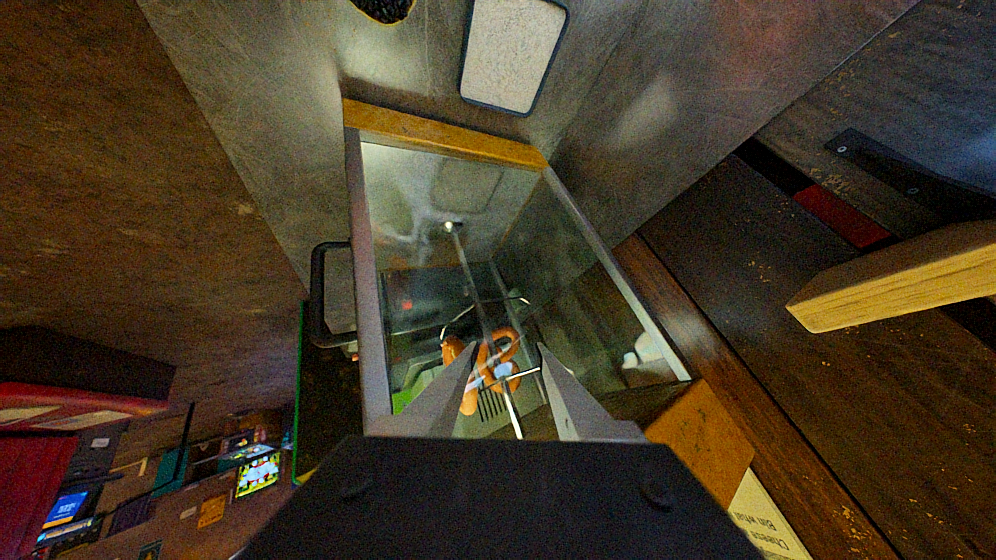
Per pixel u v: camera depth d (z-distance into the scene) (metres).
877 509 0.260
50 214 1.024
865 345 0.256
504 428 0.529
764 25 0.292
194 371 2.618
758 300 0.325
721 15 0.325
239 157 0.392
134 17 0.705
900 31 0.224
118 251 1.254
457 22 0.347
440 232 0.596
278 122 0.371
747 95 0.311
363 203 0.261
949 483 0.225
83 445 2.087
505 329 0.520
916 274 0.115
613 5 0.399
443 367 0.680
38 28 0.667
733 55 0.318
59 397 1.489
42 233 1.071
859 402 0.263
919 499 0.238
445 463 0.058
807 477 0.301
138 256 1.315
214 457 5.265
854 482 0.271
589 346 0.594
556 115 0.539
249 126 0.363
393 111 0.398
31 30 0.666
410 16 0.325
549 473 0.055
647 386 0.383
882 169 0.236
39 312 1.386
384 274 0.798
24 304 1.315
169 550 4.575
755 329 0.330
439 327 0.787
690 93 0.363
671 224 0.408
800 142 0.281
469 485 0.052
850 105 0.250
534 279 0.758
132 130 0.899
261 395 4.179
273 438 5.262
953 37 0.205
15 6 0.631
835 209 0.278
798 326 0.296
